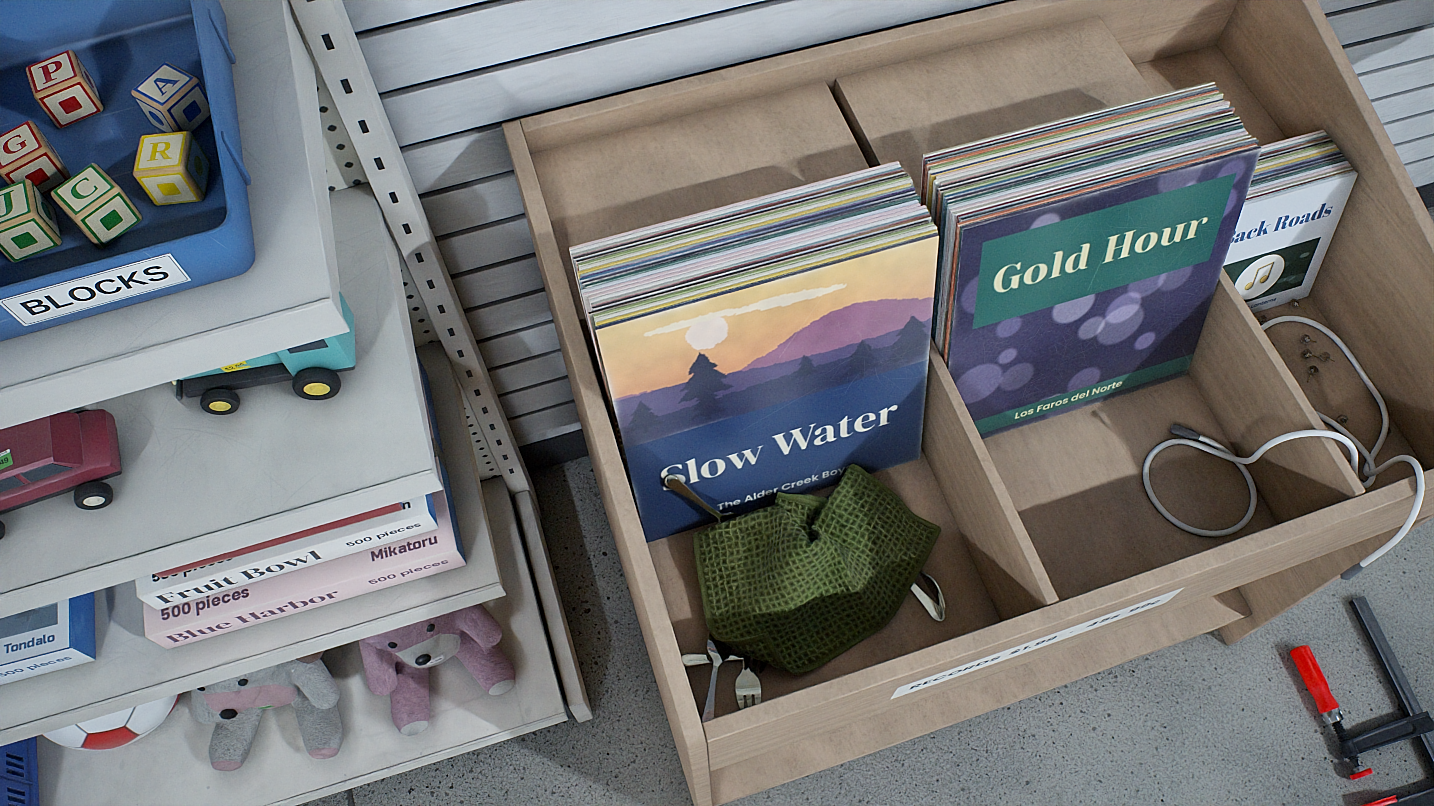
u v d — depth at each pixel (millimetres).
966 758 1593
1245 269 1189
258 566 1058
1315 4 1141
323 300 650
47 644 1061
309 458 888
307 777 1442
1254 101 1256
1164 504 1142
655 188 1070
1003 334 1061
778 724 932
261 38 760
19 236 647
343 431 900
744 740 948
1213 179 994
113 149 709
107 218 654
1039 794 1567
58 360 634
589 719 1611
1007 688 1526
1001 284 1007
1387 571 1723
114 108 727
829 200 956
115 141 712
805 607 1063
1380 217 1124
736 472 1086
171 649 1114
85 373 631
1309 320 1243
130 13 749
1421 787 1561
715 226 944
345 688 1500
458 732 1471
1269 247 1175
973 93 1128
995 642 937
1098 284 1051
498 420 1453
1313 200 1141
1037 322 1064
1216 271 1095
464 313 1315
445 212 1170
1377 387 1199
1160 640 1556
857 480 1122
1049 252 996
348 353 886
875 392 1063
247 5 777
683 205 1060
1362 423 1186
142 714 1353
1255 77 1251
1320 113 1166
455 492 1198
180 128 698
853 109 1118
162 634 1071
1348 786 1564
